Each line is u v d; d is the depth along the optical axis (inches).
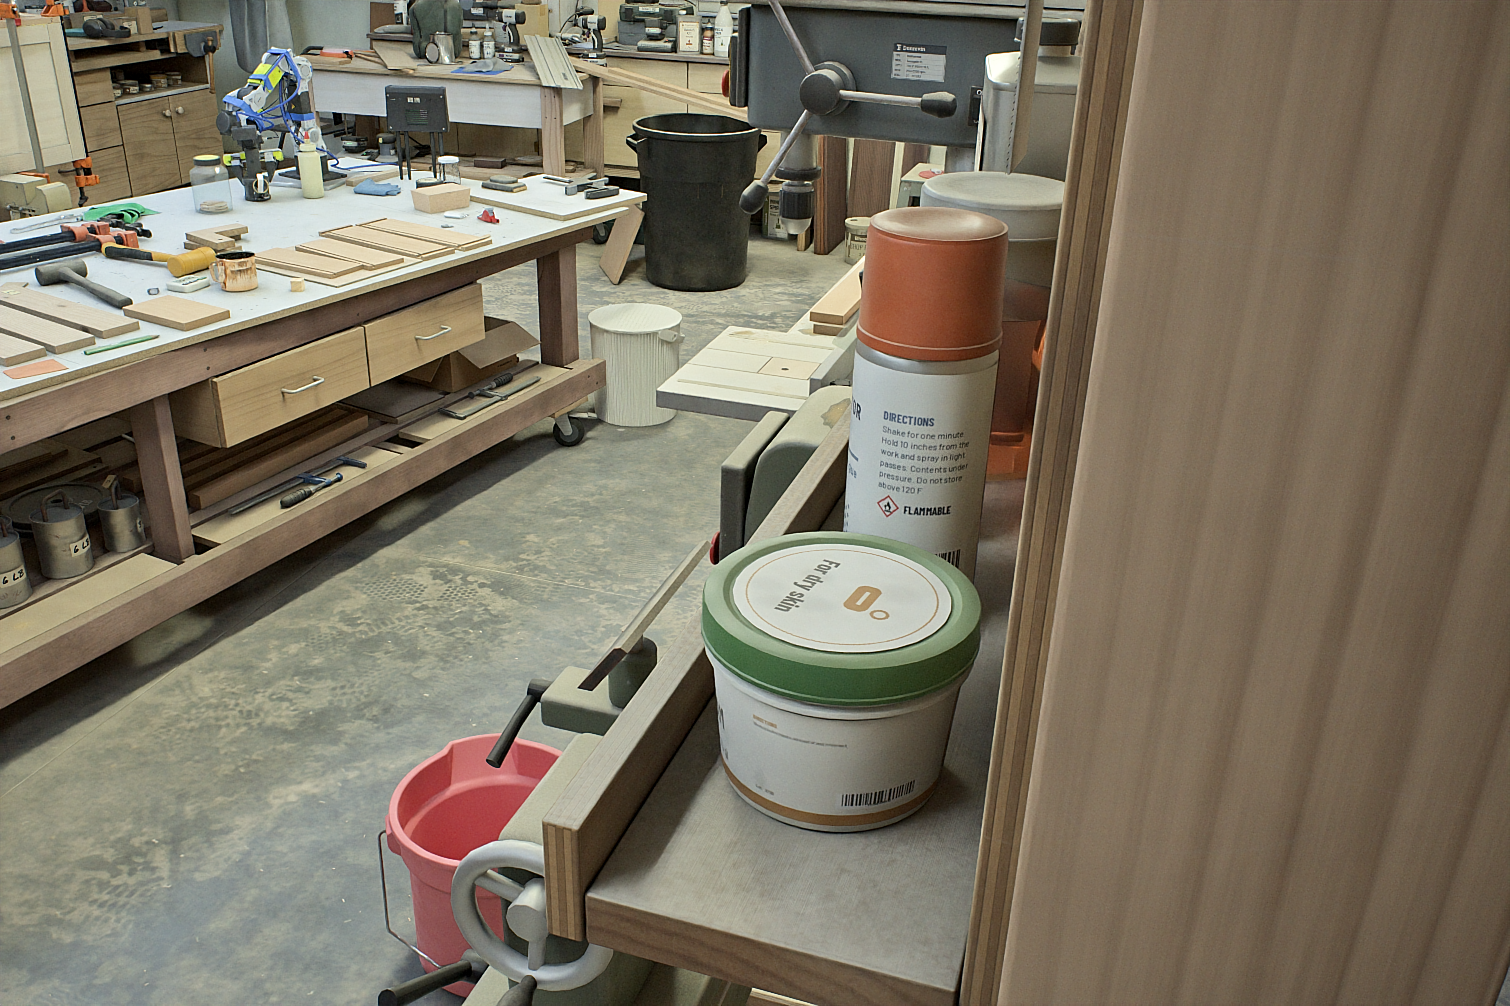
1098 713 8.13
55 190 165.06
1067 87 24.95
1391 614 7.29
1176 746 8.05
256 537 119.03
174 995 82.81
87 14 248.32
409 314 131.95
